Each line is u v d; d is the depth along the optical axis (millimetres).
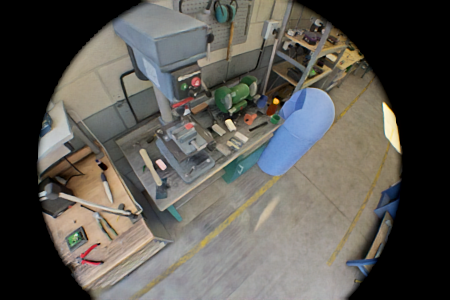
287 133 1388
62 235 702
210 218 1700
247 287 1426
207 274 1453
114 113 892
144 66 558
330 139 2407
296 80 1512
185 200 1544
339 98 2982
